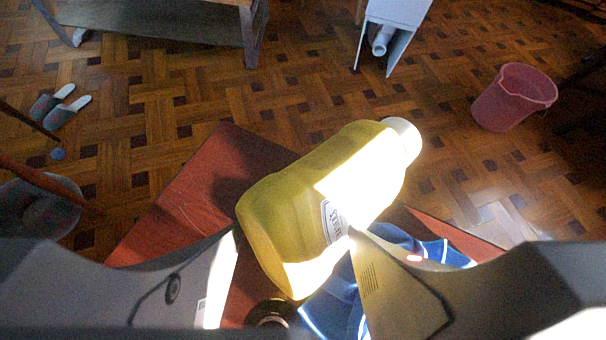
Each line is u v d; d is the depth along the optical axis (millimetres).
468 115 1631
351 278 370
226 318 348
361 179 151
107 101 1401
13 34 1584
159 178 1211
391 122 195
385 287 94
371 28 1717
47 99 1305
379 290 100
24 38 1576
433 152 1454
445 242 409
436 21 2150
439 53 1928
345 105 1564
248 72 1621
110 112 1368
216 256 107
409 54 1884
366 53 1837
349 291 359
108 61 1549
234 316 350
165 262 79
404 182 1336
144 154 1265
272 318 193
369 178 157
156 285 65
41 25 1649
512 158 1492
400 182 185
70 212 1004
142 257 374
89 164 1210
